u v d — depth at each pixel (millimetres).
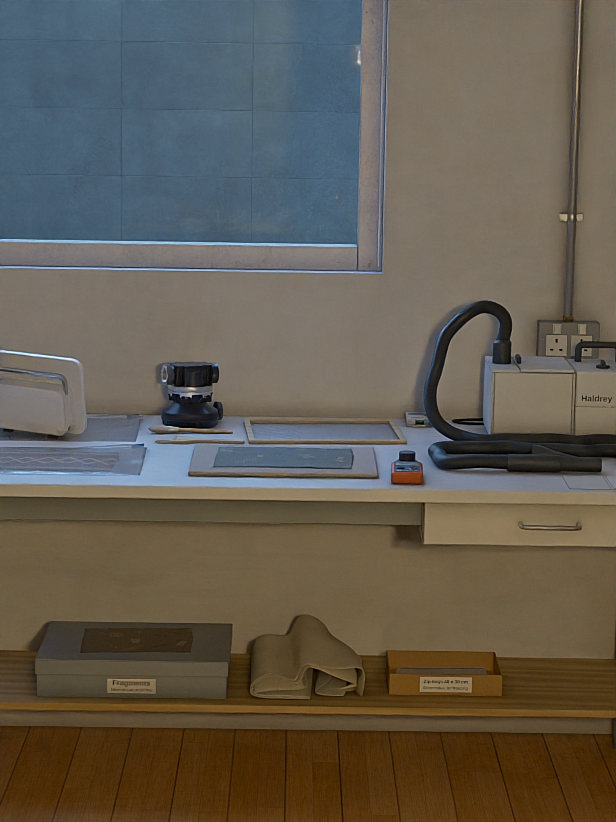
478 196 5070
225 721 5294
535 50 5010
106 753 5101
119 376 5142
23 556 5219
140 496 4331
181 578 5230
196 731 5272
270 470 4443
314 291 5108
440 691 4878
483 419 5017
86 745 5156
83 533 5209
